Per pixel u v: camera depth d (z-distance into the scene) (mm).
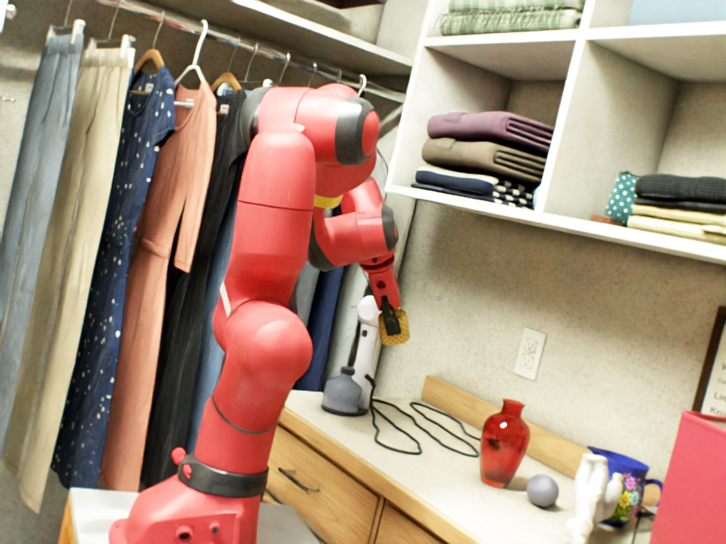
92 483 1900
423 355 2327
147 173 1900
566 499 1663
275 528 1394
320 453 1747
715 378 1614
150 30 2299
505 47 1836
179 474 1222
